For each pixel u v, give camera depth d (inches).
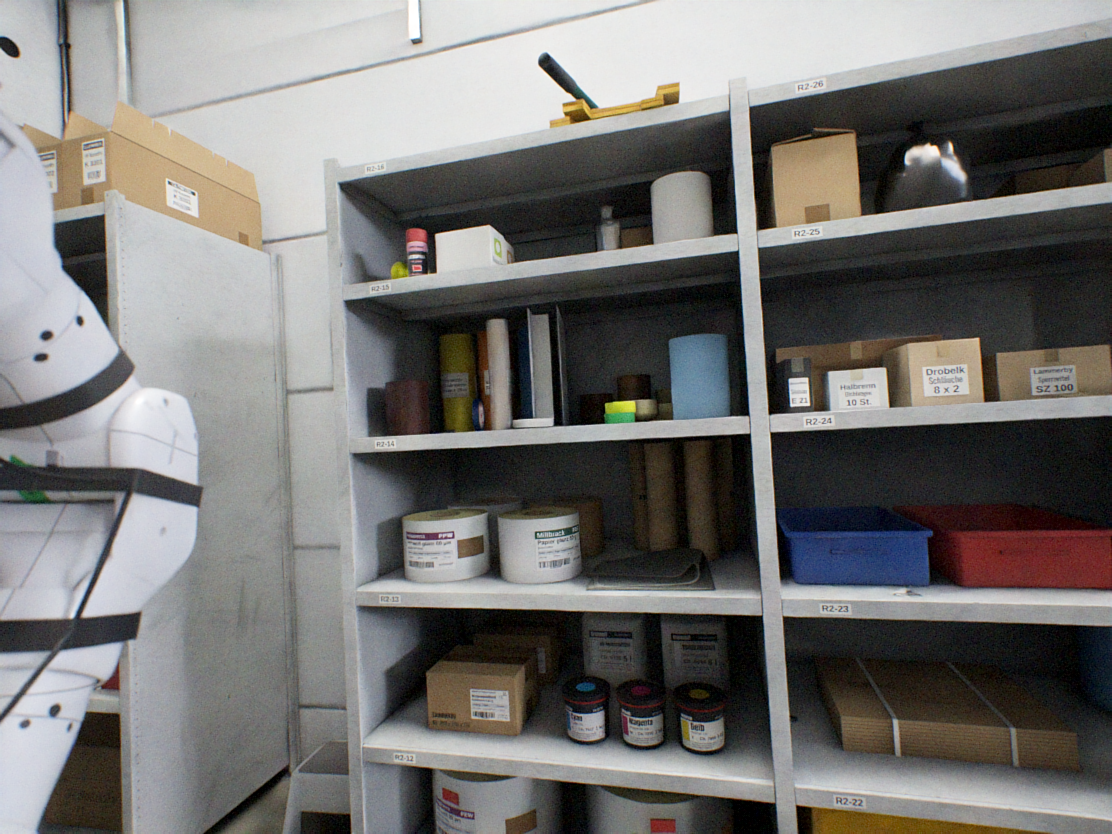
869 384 47.85
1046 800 44.96
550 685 69.20
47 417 15.54
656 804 55.79
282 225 93.20
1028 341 66.61
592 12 80.93
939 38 70.11
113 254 67.11
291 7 93.38
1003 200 44.94
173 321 74.27
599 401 70.60
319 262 91.37
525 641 70.00
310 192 91.98
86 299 15.91
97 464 16.40
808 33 73.80
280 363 92.09
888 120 56.13
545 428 53.85
